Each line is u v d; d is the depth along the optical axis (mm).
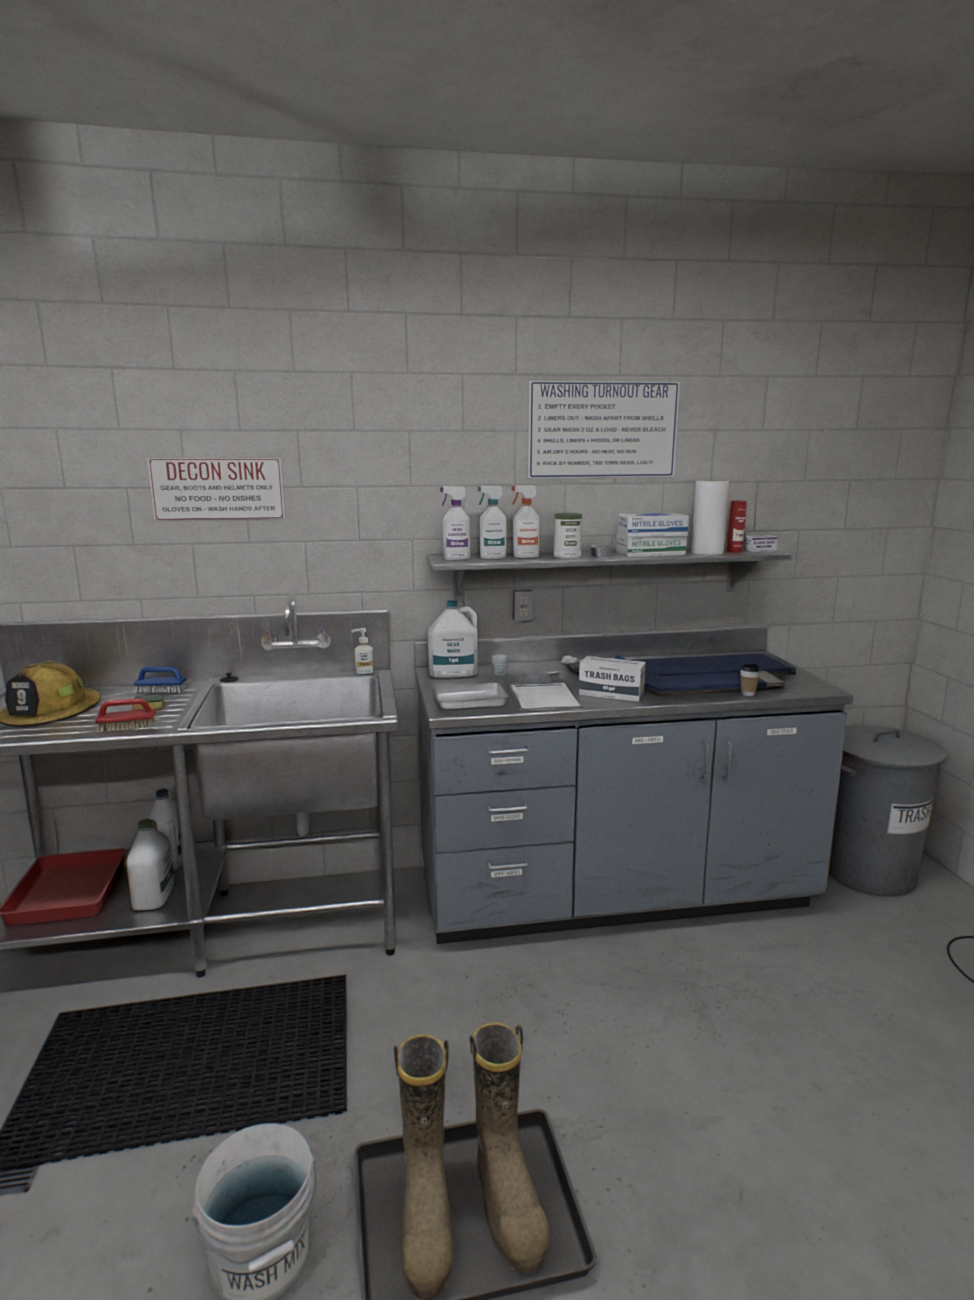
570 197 2772
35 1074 2262
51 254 2561
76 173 2518
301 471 2853
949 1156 2020
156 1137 2051
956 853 3286
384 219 2692
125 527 2804
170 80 2179
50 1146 2035
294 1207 1656
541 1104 2158
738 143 2631
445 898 2694
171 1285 1719
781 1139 2058
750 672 2699
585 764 2653
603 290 2869
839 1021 2467
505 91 2231
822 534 3259
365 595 3007
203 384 2728
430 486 2943
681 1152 2019
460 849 2656
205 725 2648
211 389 2736
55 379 2651
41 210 2527
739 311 2970
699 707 2661
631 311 2904
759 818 2823
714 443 3084
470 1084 2223
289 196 2628
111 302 2621
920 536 3336
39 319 2600
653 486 3087
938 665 3333
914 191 2966
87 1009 2505
